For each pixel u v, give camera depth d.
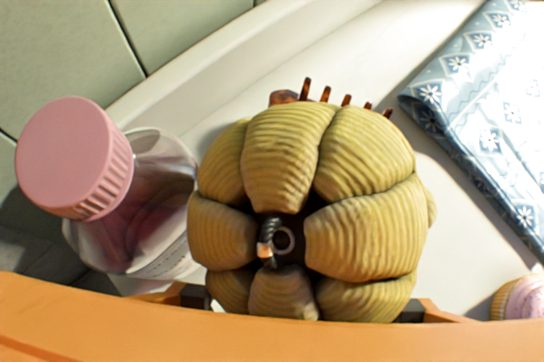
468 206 0.326
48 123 0.112
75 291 0.096
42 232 0.336
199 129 0.331
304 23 0.308
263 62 0.319
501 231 0.322
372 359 0.077
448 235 0.319
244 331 0.087
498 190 0.319
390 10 0.372
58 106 0.113
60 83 0.213
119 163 0.117
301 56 0.353
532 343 0.079
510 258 0.316
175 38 0.262
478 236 0.320
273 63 0.333
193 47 0.266
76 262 0.468
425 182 0.329
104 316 0.085
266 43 0.295
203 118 0.329
